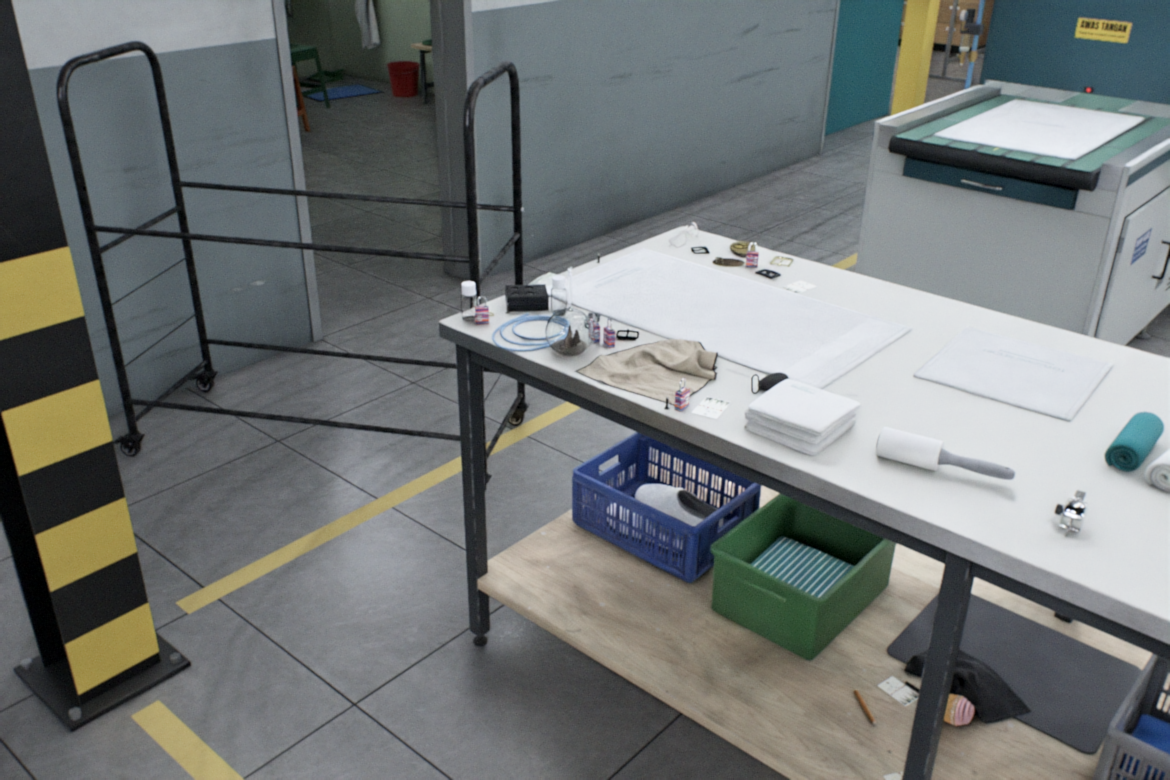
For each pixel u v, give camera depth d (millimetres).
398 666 2654
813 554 2591
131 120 3512
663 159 5793
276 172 3986
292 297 4217
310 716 2501
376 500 3319
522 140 4921
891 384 2084
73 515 2335
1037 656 2388
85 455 2311
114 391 3766
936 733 1836
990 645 2418
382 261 5205
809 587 2475
